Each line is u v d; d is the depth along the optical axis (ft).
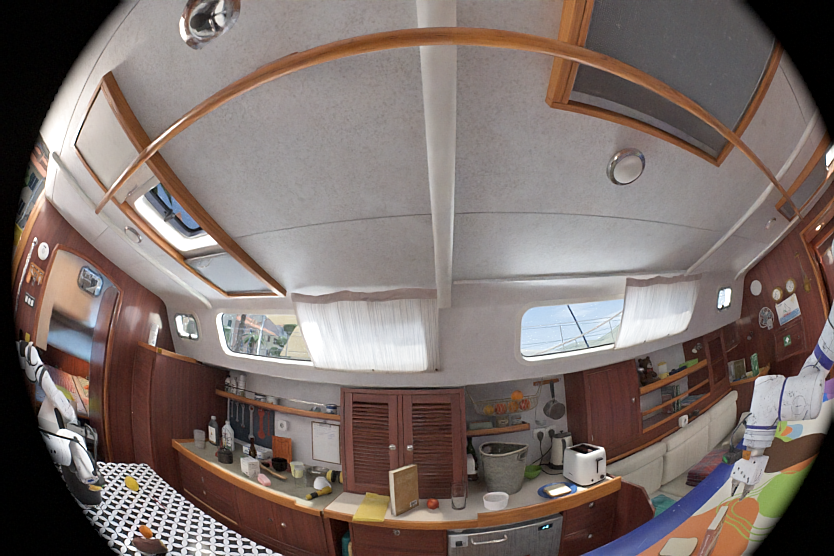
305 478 3.285
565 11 0.571
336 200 1.950
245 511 2.029
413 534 2.035
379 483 2.978
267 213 1.978
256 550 1.042
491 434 4.012
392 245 2.578
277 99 1.046
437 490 2.892
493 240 2.543
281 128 1.249
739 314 3.634
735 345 3.485
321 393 4.850
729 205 1.535
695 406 3.119
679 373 3.611
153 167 0.973
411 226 2.319
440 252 2.606
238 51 0.644
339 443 4.331
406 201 2.023
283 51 0.767
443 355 3.833
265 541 1.767
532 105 1.213
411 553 1.863
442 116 1.270
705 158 1.072
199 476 2.163
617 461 3.045
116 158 0.644
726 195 1.419
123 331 2.327
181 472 2.072
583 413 3.740
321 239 2.416
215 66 0.655
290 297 3.643
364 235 2.406
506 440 4.295
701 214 1.839
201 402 3.657
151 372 2.444
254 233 2.210
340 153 1.531
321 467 3.858
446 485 2.953
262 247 2.446
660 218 2.050
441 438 3.308
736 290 3.569
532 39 0.652
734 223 1.797
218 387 4.329
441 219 2.146
